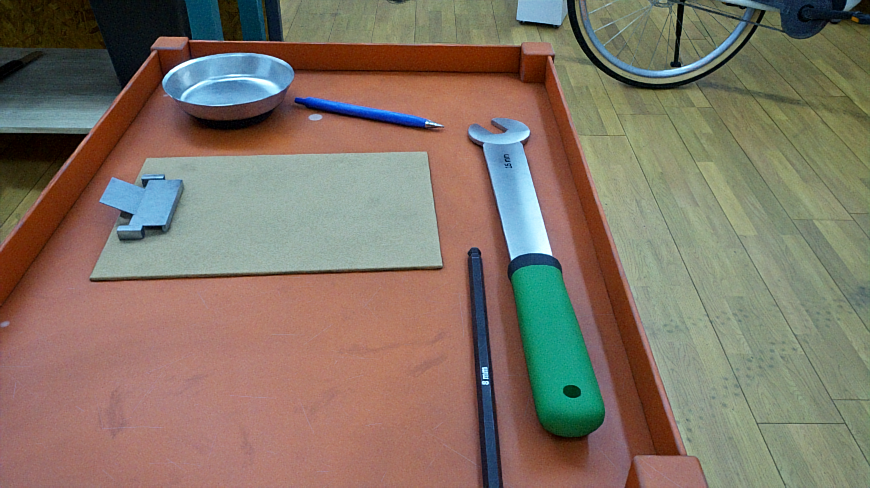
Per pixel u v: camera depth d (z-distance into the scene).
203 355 0.411
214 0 1.774
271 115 0.648
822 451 1.408
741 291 1.790
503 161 0.576
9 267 0.447
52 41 2.382
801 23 2.595
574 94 2.678
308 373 0.401
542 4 3.158
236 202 0.530
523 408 0.384
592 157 2.307
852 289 1.805
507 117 0.654
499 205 0.521
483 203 0.541
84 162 0.544
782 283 1.819
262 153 0.594
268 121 0.639
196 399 0.385
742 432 1.441
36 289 0.453
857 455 1.402
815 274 1.850
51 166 2.198
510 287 0.464
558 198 0.548
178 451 0.358
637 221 2.025
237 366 0.404
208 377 0.397
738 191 2.161
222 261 0.474
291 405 0.383
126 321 0.432
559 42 3.087
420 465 0.354
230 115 0.604
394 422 0.375
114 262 0.471
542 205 0.540
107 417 0.374
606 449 0.364
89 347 0.414
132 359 0.407
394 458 0.357
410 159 0.585
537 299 0.420
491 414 0.370
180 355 0.410
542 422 0.358
